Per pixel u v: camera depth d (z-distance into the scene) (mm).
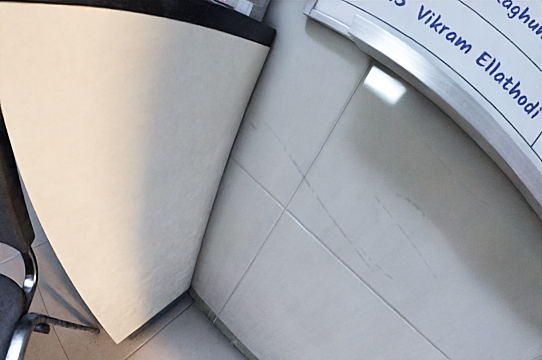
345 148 313
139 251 367
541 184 117
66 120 142
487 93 175
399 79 243
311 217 381
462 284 257
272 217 431
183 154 323
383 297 344
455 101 150
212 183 457
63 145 150
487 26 150
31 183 134
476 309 249
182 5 169
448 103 155
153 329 660
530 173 122
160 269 485
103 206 237
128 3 128
